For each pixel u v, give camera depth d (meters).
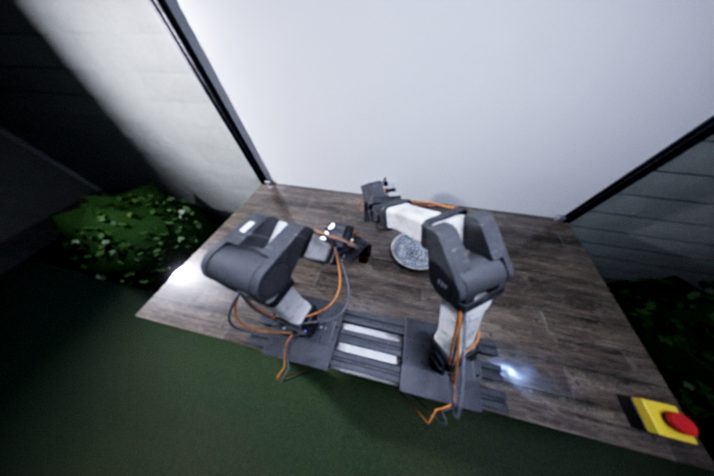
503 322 0.579
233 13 0.504
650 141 0.549
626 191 0.741
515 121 0.577
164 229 1.171
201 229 1.316
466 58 0.484
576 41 0.425
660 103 0.480
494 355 0.494
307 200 0.958
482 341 0.513
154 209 1.167
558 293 0.634
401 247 0.757
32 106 1.125
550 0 0.388
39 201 1.624
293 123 0.734
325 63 0.554
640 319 0.828
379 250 0.756
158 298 0.644
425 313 0.599
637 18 0.384
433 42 0.473
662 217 0.797
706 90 0.446
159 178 1.492
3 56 0.882
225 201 1.551
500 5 0.406
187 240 1.256
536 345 0.539
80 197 1.828
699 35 0.386
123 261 1.052
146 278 1.257
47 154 1.584
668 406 0.417
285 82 0.618
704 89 0.445
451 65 0.501
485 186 0.792
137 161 1.356
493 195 0.822
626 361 0.512
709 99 0.457
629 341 0.542
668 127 0.515
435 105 0.585
